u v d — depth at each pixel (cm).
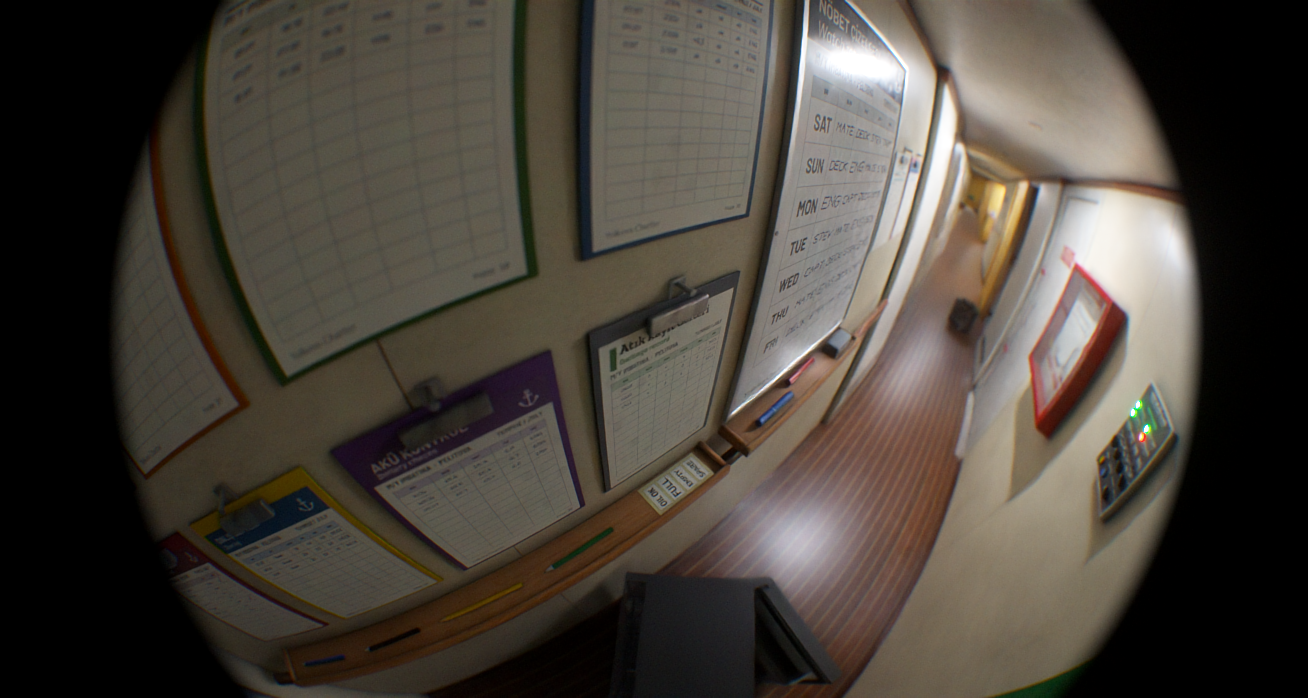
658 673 59.9
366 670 20.8
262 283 11.2
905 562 120.4
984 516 88.2
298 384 15.6
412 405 23.8
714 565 132.2
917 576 109.1
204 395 8.3
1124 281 33.6
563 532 51.8
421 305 20.8
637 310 36.8
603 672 90.0
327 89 9.3
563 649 96.5
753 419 74.2
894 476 164.5
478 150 18.2
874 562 124.4
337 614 23.0
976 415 183.6
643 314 37.0
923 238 162.1
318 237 13.3
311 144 10.3
